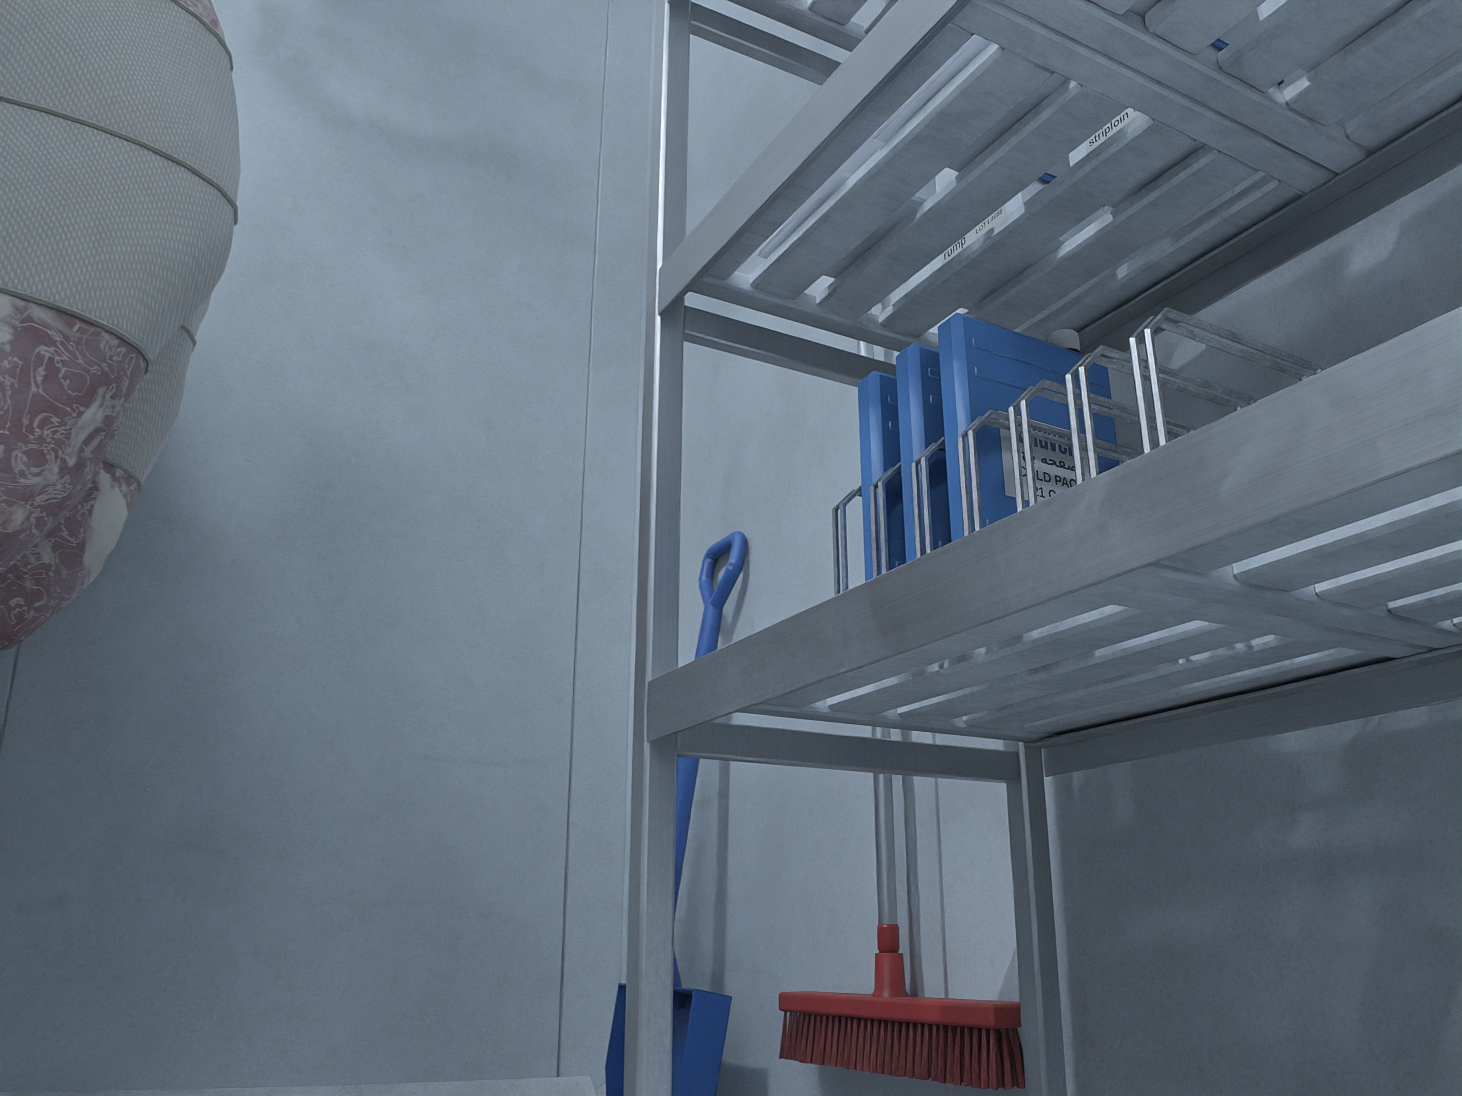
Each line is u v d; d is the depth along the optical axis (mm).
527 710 2296
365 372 2335
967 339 895
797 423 1963
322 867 2025
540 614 2369
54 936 1795
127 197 1306
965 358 888
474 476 2387
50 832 1835
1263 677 937
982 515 848
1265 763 1066
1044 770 1319
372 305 2385
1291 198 1012
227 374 2196
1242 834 1074
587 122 2801
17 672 1878
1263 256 1064
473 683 2258
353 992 1989
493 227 2583
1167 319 1159
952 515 861
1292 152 952
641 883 965
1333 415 461
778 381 2048
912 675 952
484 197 2595
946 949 1416
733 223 1013
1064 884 1263
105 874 1857
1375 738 973
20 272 1215
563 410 2535
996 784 1387
